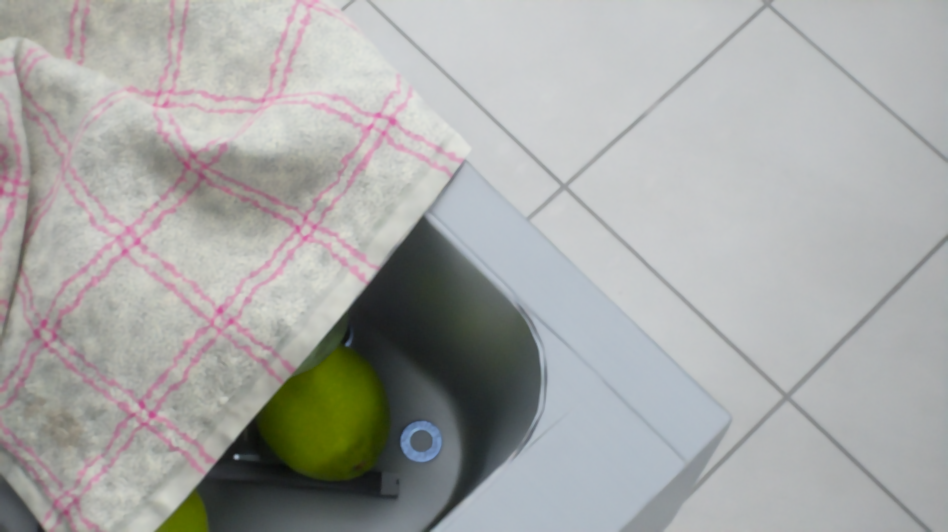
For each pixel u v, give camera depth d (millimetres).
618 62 1678
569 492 643
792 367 1564
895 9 1705
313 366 713
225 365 694
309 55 702
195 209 704
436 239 689
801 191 1630
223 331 692
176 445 703
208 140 684
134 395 701
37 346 707
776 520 1511
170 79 723
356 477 769
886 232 1615
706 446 653
